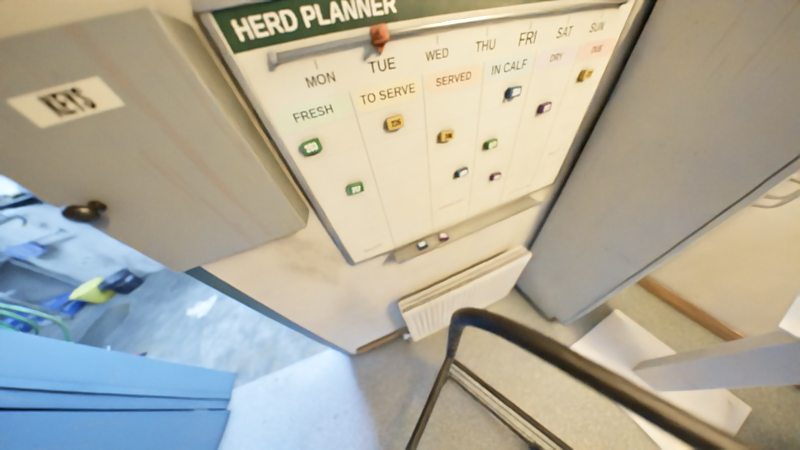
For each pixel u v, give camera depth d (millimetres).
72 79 170
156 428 739
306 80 287
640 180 543
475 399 848
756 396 722
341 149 373
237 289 515
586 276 813
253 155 273
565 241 861
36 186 204
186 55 193
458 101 396
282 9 232
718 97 372
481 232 797
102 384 666
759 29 307
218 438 944
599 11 376
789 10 277
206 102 219
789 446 612
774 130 325
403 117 377
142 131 212
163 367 865
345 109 332
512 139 517
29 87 162
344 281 667
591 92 513
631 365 891
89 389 627
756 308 769
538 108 478
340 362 1180
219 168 266
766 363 487
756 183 361
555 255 942
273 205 331
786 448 611
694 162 433
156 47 179
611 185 619
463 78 369
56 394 563
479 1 299
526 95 444
